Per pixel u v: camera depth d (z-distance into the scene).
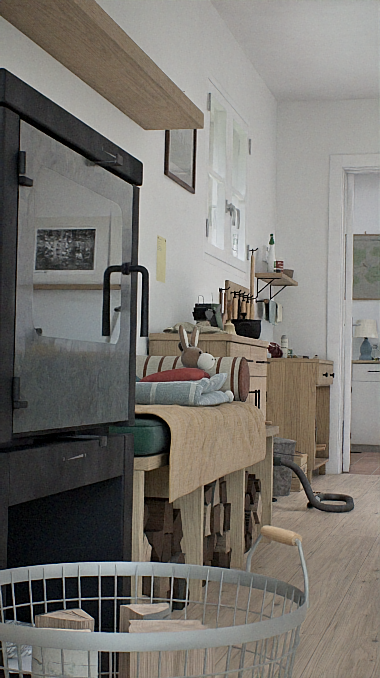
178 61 5.138
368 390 10.100
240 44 6.506
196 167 5.506
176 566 1.690
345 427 7.828
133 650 1.244
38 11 3.126
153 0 4.717
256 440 3.731
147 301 2.287
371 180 10.519
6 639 1.278
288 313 7.775
